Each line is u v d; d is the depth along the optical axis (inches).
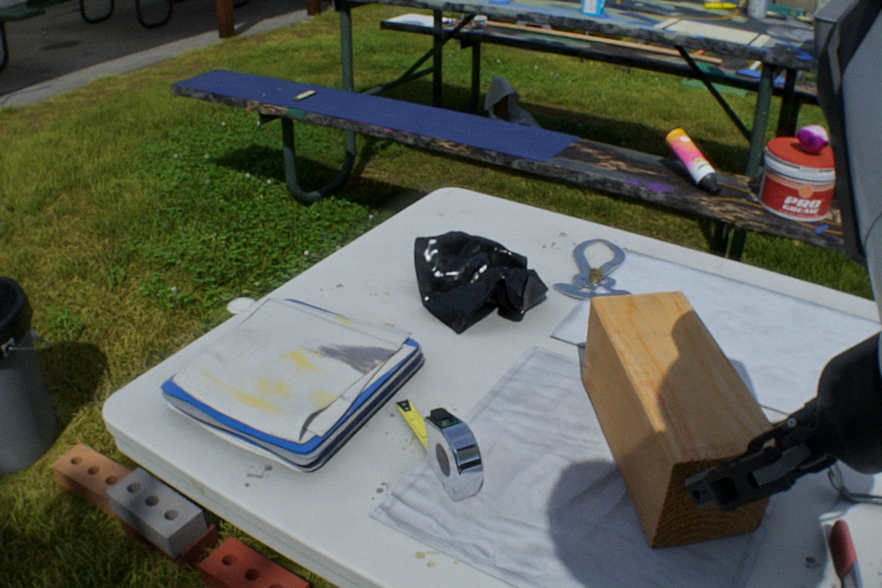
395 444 24.51
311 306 29.82
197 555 53.85
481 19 132.73
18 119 152.42
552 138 84.16
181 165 120.68
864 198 10.72
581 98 155.37
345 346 27.05
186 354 28.62
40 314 82.77
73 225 105.21
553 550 20.60
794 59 73.89
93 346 78.60
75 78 179.70
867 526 20.68
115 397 26.18
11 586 48.14
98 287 88.26
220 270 91.30
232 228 100.59
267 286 90.64
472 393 26.86
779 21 91.98
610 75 173.28
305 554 21.13
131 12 263.10
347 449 24.26
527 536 21.06
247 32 219.40
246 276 91.77
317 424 23.50
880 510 21.21
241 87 102.38
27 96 167.50
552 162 77.82
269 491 22.52
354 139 114.35
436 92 131.27
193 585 51.78
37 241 98.14
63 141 135.11
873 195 10.41
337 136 133.54
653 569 19.88
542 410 26.00
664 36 80.79
